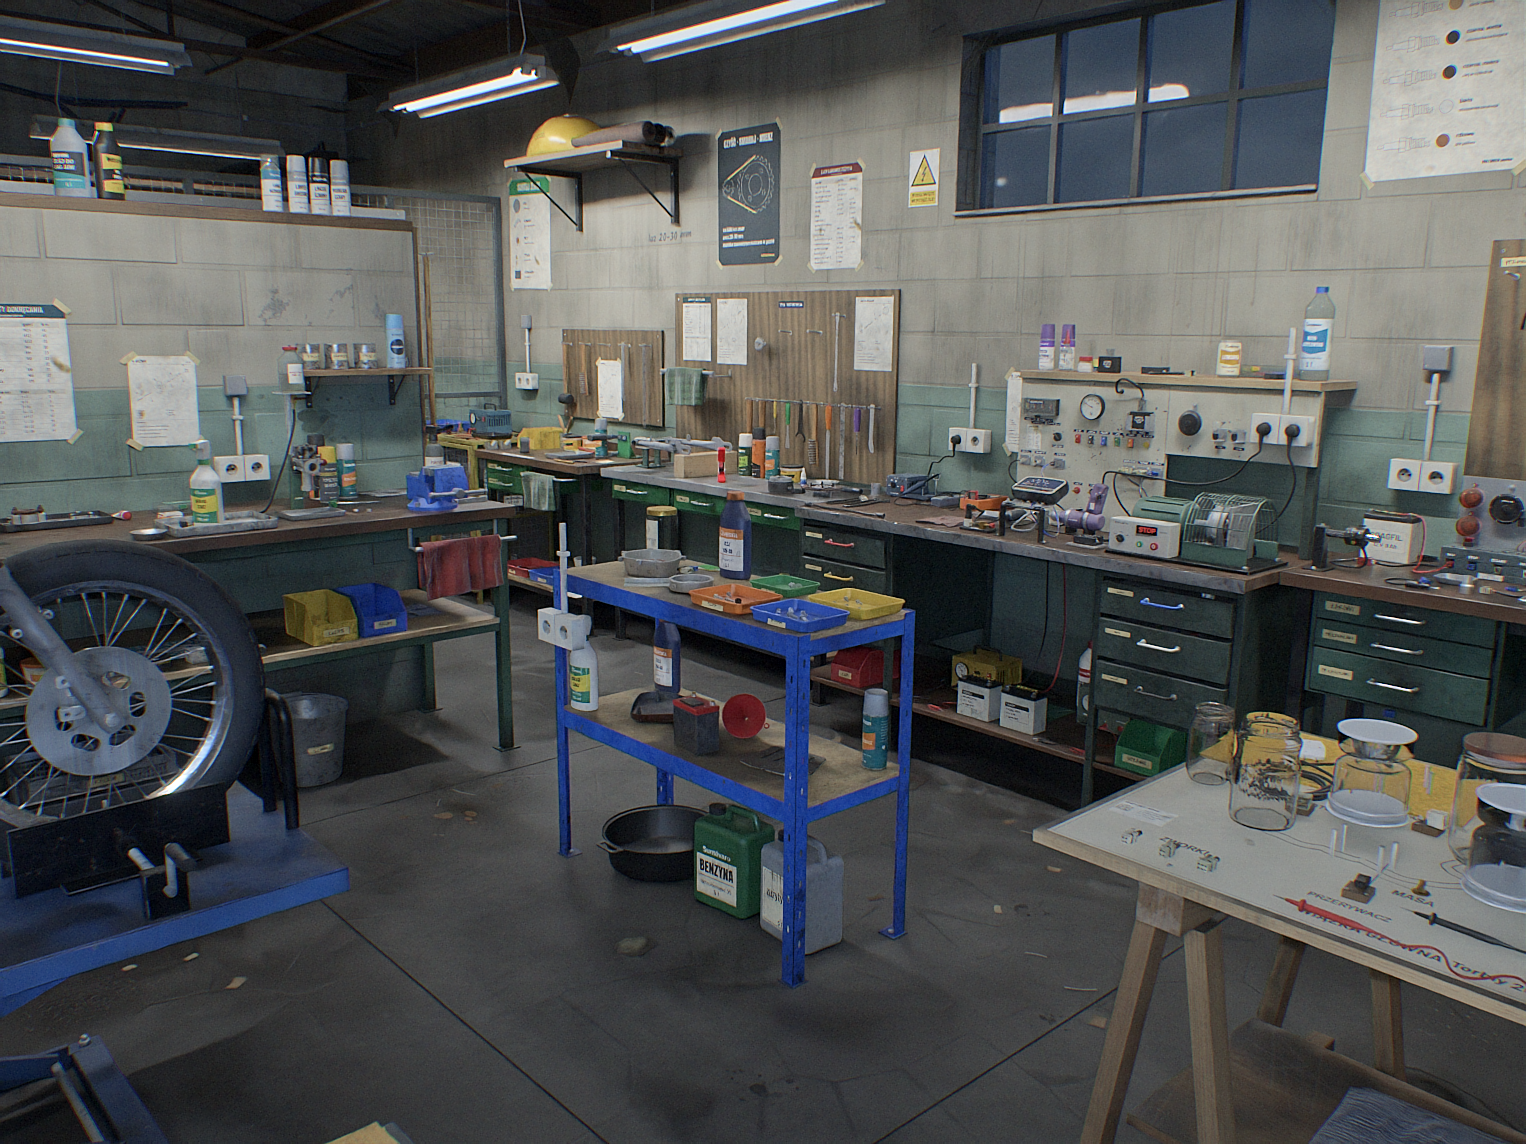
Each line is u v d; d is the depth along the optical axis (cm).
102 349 394.3
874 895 334.8
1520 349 333.0
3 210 370.1
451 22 709.4
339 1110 241.2
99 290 390.9
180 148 691.8
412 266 460.4
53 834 218.0
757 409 564.5
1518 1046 267.1
